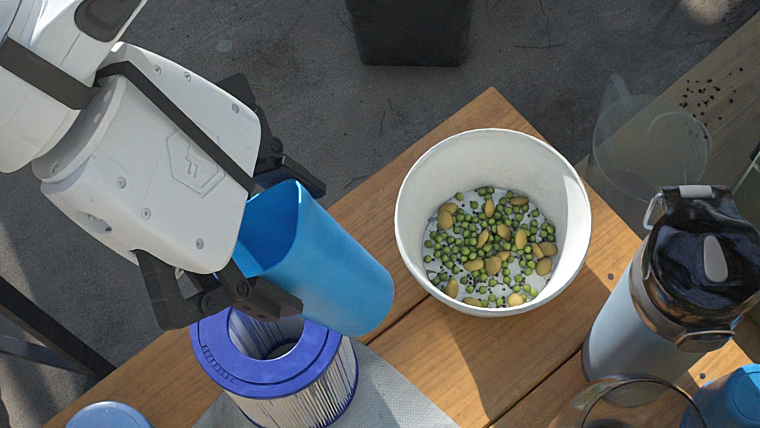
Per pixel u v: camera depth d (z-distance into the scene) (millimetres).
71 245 1737
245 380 617
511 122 839
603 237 793
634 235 792
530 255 777
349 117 1812
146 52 476
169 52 1893
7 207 1776
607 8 1883
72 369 1433
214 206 487
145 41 1908
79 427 666
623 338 606
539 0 1897
